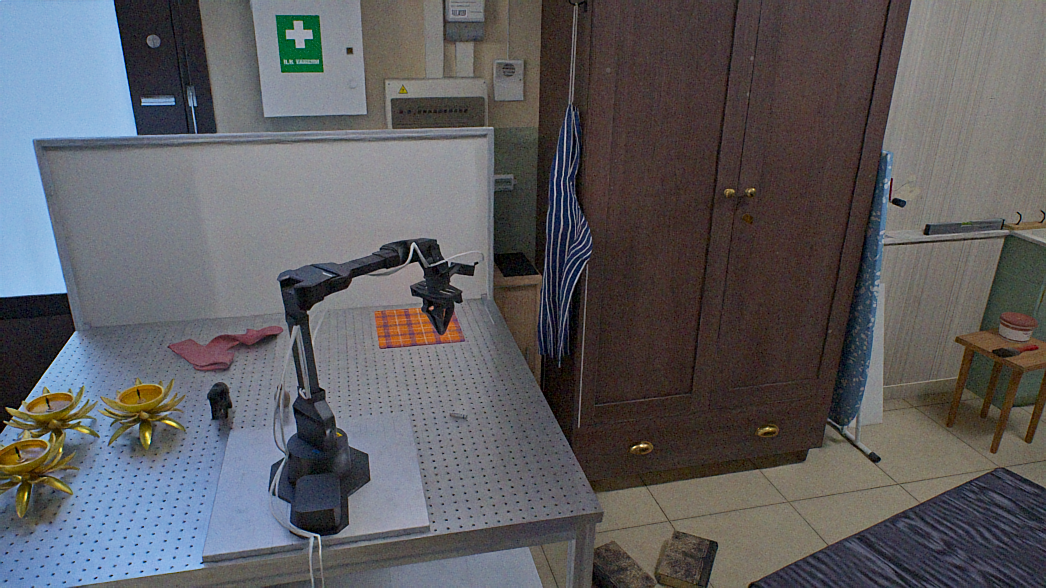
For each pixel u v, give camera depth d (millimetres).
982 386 3510
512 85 2647
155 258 2239
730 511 2729
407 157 2297
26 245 2500
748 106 2340
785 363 2771
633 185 2352
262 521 1443
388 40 2521
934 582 2103
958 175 3227
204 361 2064
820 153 2474
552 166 2307
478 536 1464
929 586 2089
